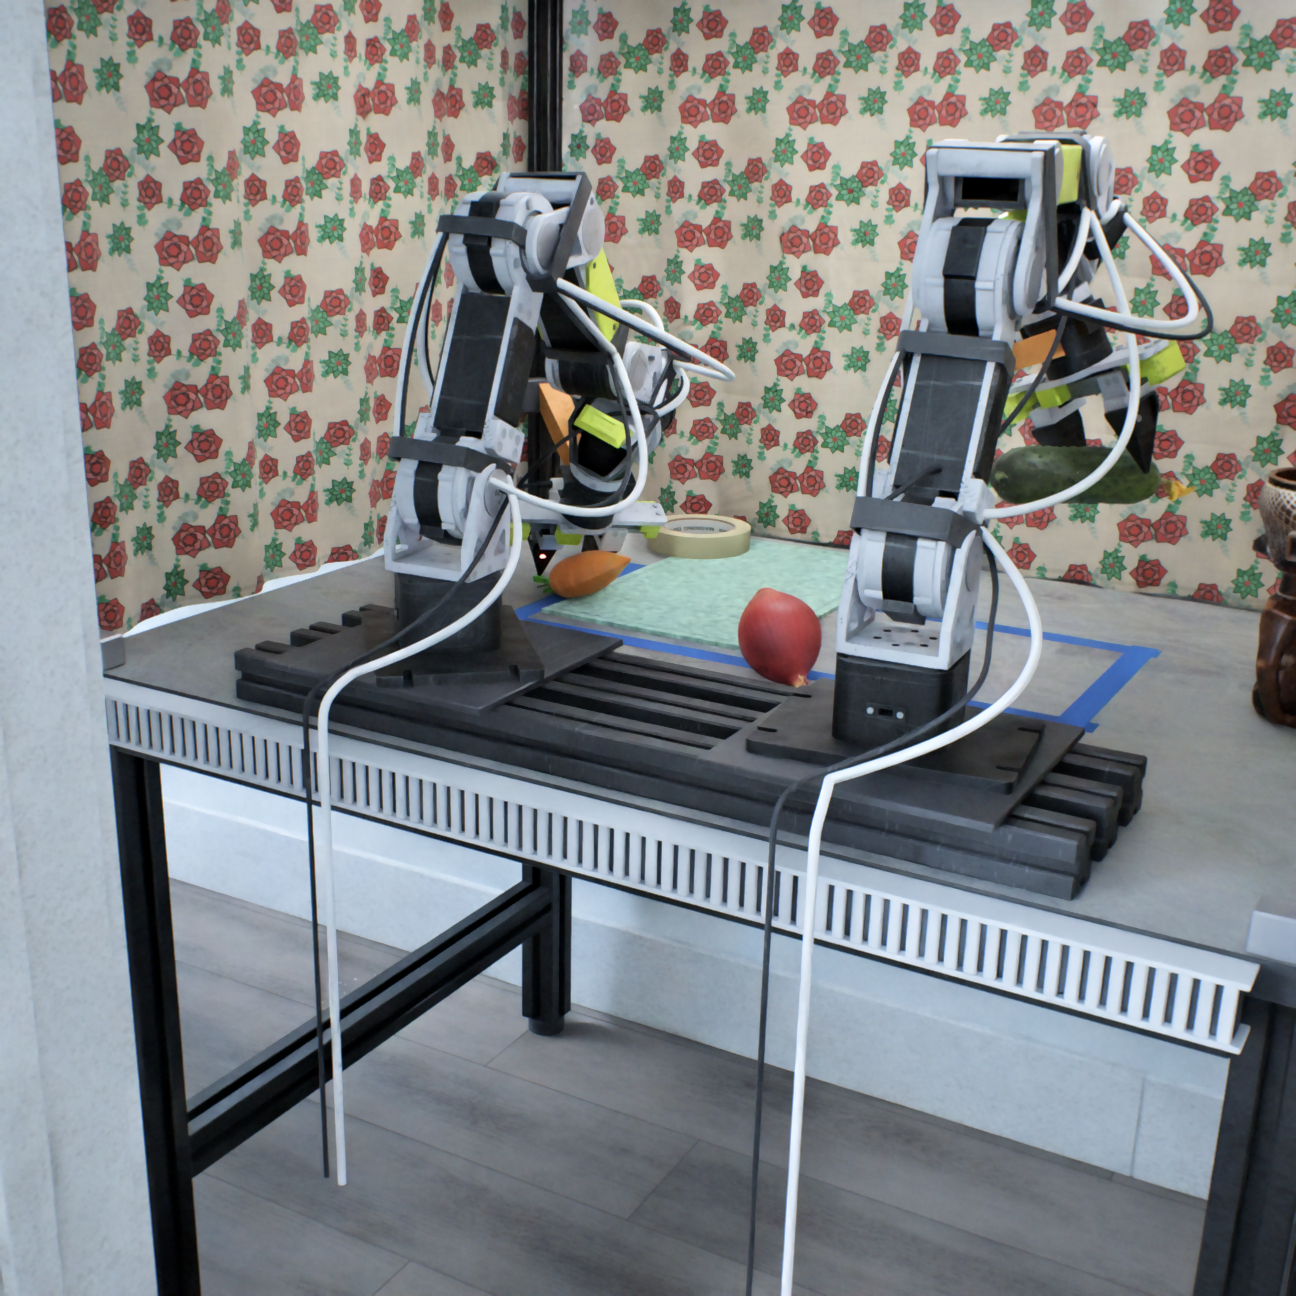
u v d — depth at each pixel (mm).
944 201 1117
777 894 1047
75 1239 962
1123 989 942
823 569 1729
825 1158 1937
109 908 945
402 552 1270
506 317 1251
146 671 1372
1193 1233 1817
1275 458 1584
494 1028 2204
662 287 1883
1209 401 1607
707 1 1759
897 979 2012
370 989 1851
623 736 1130
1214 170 1546
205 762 1288
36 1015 903
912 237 1715
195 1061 2111
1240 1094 962
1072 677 1407
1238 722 1304
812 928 1003
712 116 1796
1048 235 1079
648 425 1471
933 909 987
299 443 1639
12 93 785
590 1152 1939
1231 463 1610
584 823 1108
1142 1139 1890
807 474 1849
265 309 1577
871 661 1069
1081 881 1005
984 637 1516
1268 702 1288
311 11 1550
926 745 989
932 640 1086
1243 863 1046
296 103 1546
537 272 1254
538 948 2163
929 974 1048
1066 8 1571
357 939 2440
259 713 1284
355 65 1611
